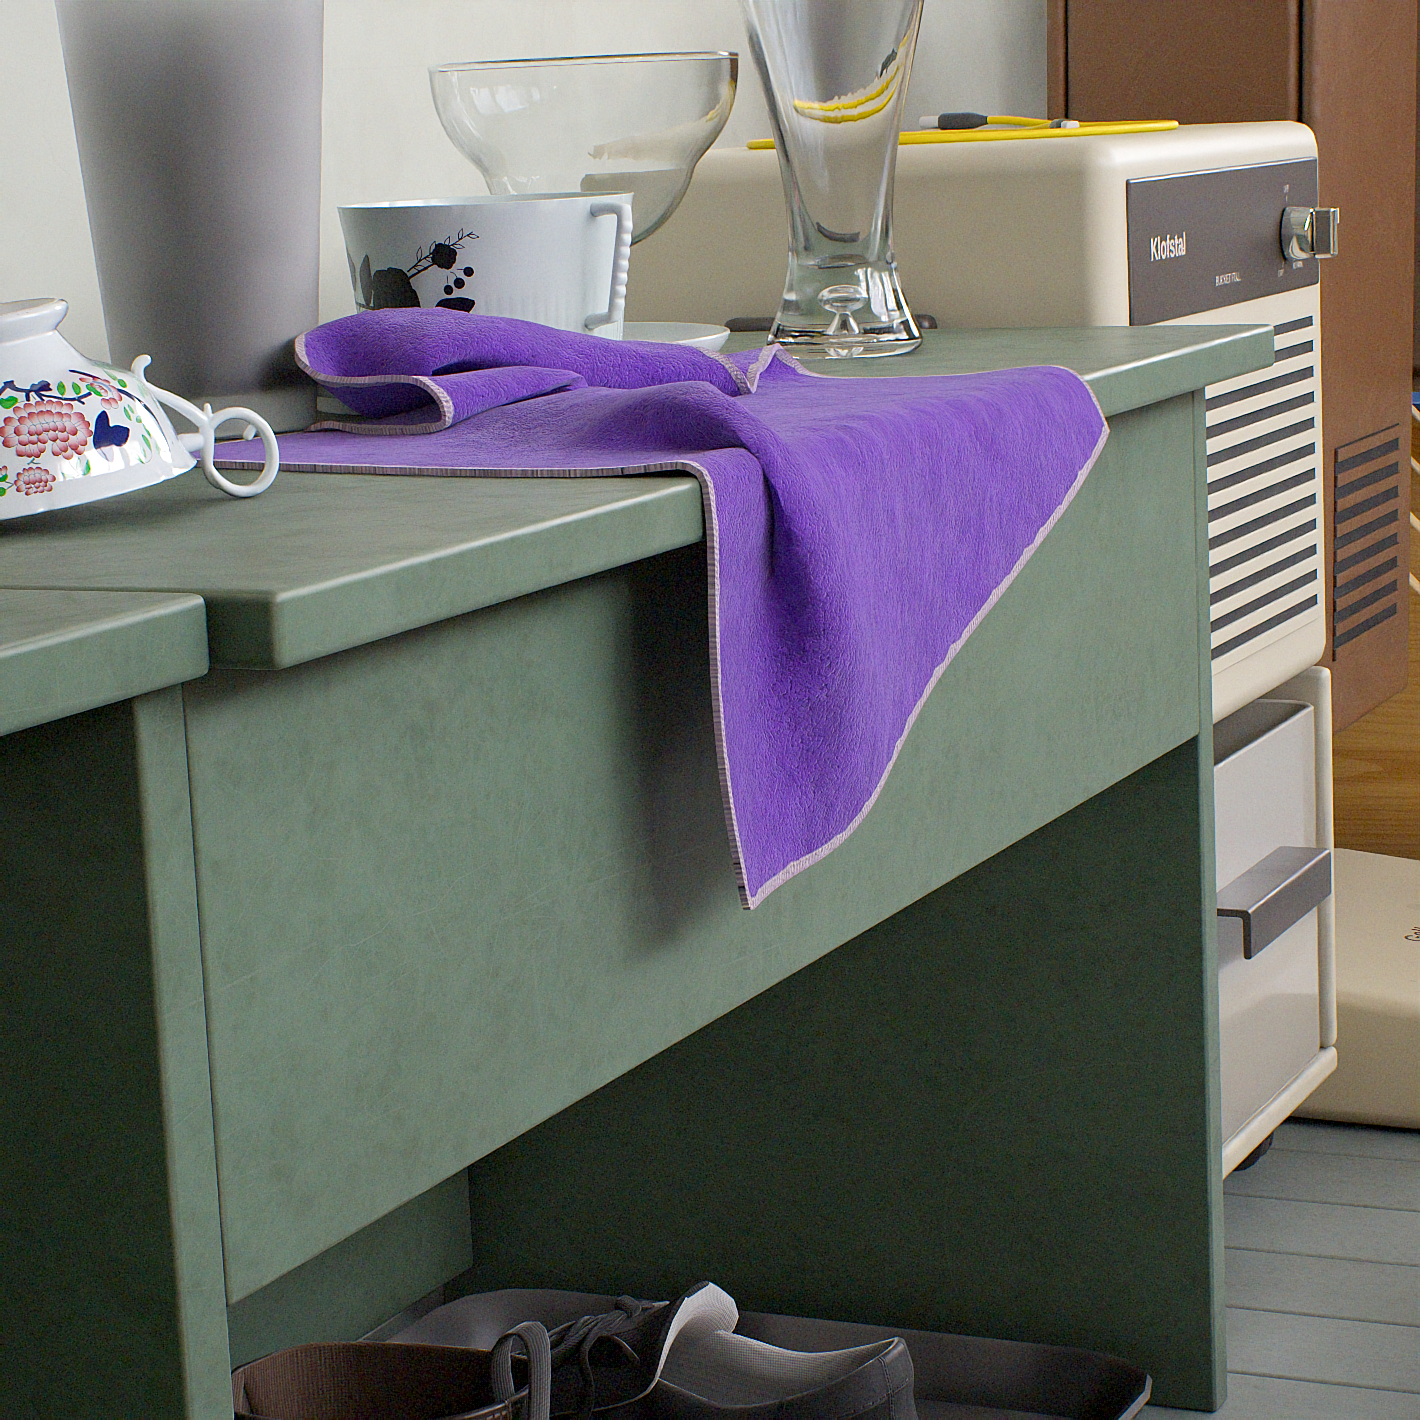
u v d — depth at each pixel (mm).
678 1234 1649
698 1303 1381
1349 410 2005
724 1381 1414
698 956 1057
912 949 1574
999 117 1804
